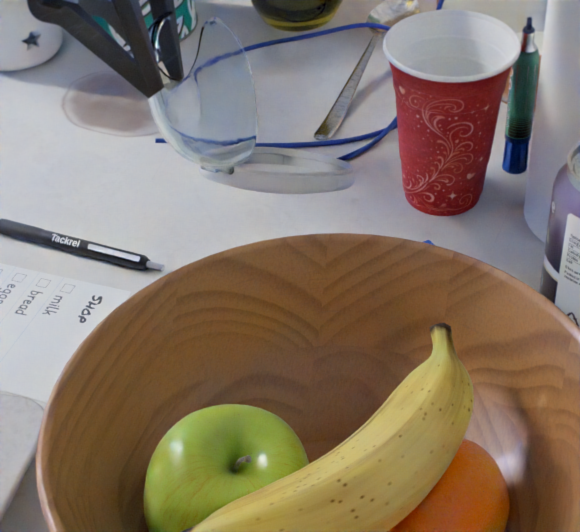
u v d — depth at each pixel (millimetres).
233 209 755
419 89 669
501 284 556
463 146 695
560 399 531
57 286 706
